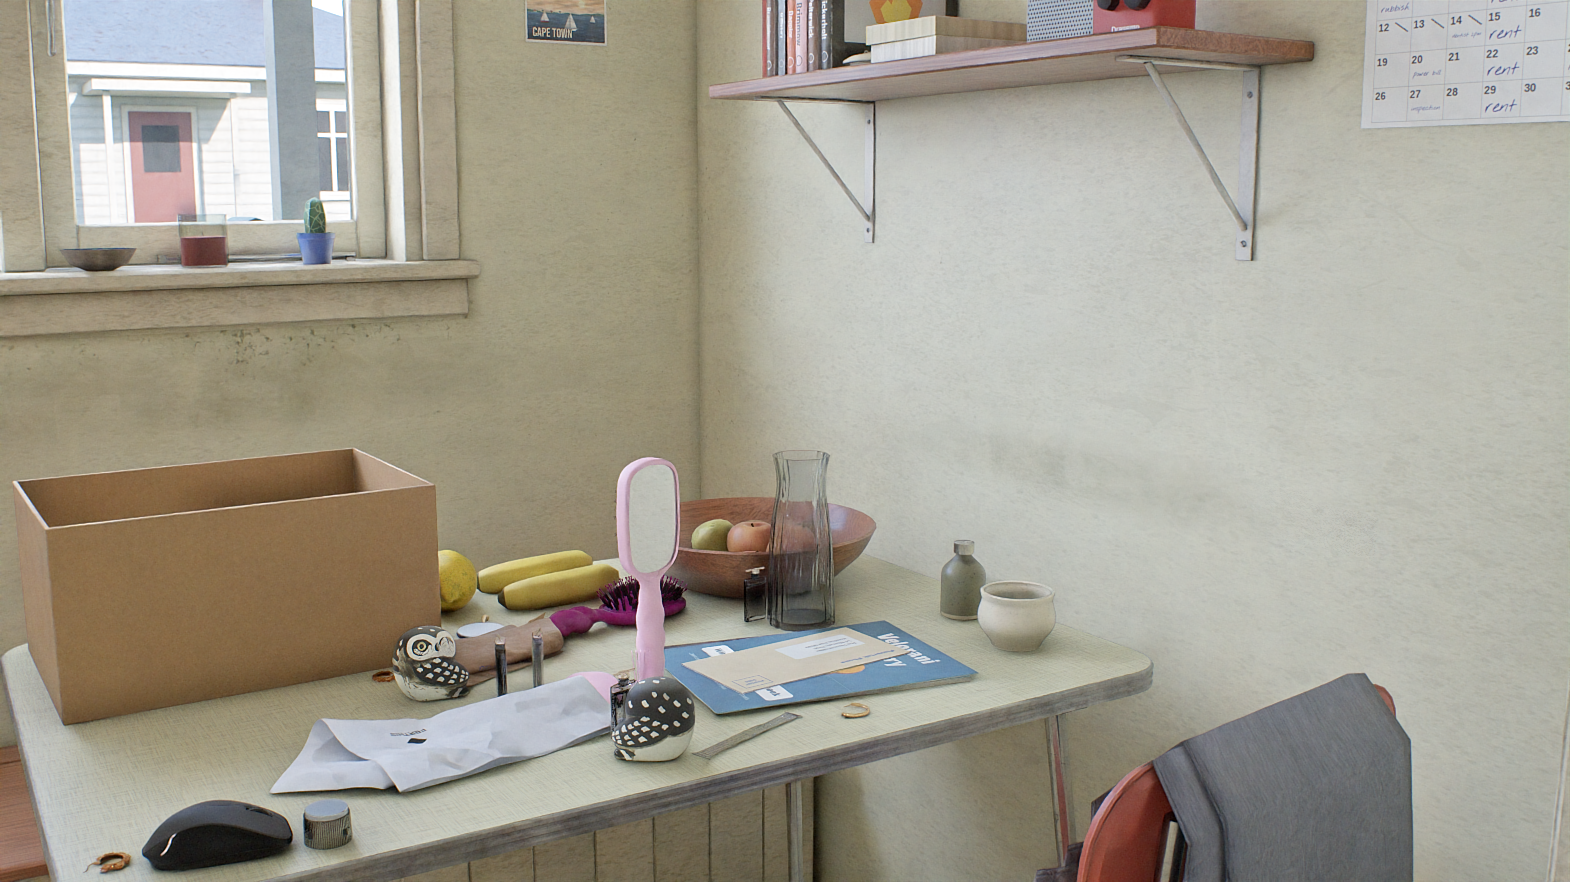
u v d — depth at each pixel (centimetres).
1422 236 136.4
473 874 204.4
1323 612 150.1
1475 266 132.0
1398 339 139.7
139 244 217.1
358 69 230.9
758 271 241.5
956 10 191.2
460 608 176.6
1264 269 152.8
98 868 106.8
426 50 225.9
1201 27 157.1
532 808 118.4
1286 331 151.1
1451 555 136.7
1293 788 101.1
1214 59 144.4
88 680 136.8
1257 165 152.4
